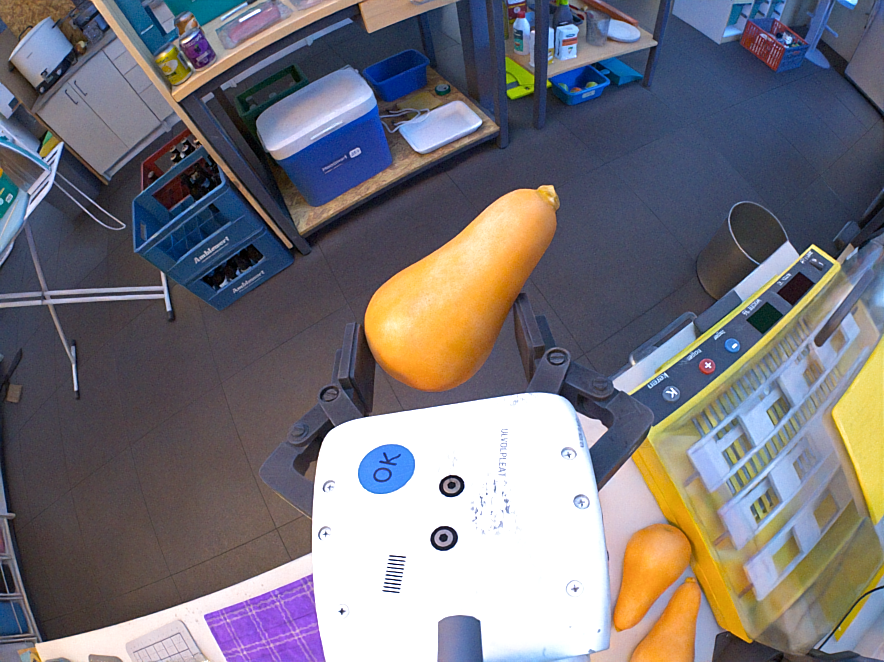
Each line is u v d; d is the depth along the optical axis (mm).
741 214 1136
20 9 951
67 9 1252
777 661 199
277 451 168
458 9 1266
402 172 1499
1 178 774
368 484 131
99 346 1673
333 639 95
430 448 138
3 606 974
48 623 1173
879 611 217
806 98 1566
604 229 1447
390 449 141
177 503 1337
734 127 1539
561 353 173
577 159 1575
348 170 1413
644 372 413
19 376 1768
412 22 2153
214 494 1331
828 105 1531
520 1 1434
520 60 1434
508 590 97
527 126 1675
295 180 1333
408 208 1606
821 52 1736
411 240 1551
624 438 143
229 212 1211
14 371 1798
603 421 161
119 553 1290
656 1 2022
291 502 151
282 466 162
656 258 1377
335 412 170
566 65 1393
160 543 1288
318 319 1500
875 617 216
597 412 161
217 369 1501
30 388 1707
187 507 1327
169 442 1429
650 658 267
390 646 90
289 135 1164
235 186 1217
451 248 188
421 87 1665
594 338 1319
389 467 135
